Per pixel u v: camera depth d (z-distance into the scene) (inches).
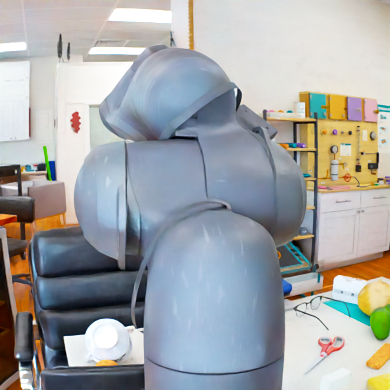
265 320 10.38
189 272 10.39
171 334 10.31
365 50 161.32
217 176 13.53
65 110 235.27
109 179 12.95
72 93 235.44
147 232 12.53
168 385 10.25
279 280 11.24
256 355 10.10
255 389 10.04
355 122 155.82
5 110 277.52
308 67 151.26
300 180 14.46
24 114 282.92
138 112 16.74
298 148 136.68
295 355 37.63
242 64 141.38
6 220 106.04
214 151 14.10
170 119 15.00
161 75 14.90
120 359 35.86
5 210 133.16
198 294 10.19
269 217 14.04
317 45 151.84
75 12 194.73
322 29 152.05
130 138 21.82
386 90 167.92
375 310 39.86
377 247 156.06
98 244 13.39
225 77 15.33
